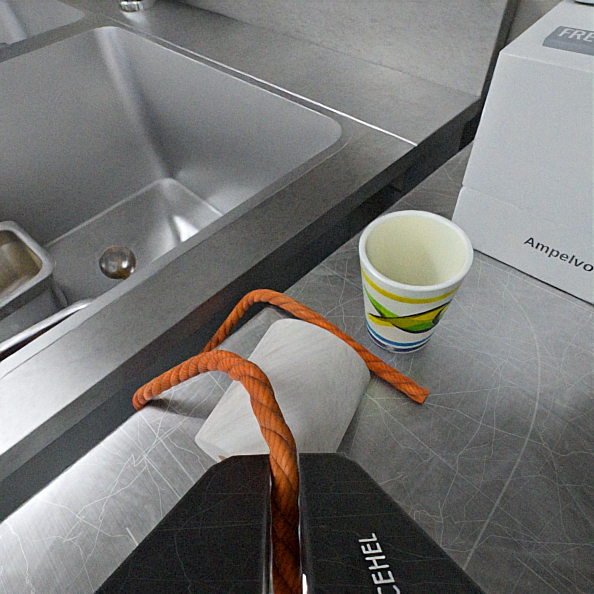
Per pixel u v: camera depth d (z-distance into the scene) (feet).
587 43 0.528
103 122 2.250
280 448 0.340
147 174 2.621
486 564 0.492
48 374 0.784
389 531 0.263
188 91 1.843
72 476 0.595
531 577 0.481
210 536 0.259
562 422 0.589
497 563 0.492
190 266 0.932
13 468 0.731
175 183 2.679
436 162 1.374
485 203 0.722
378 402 0.630
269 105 1.473
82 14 2.176
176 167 2.537
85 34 1.969
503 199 0.693
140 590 0.219
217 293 0.881
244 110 1.609
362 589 0.220
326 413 0.483
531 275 0.755
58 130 2.111
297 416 0.464
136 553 0.245
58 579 0.516
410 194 0.925
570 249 0.669
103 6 2.180
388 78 1.417
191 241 0.983
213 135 1.925
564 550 0.495
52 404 0.743
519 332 0.686
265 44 1.687
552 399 0.611
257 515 0.278
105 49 2.058
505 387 0.628
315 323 0.684
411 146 1.156
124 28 1.948
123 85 2.207
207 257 0.946
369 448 0.588
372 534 0.259
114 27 1.978
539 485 0.541
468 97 1.297
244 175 1.943
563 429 0.583
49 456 1.002
